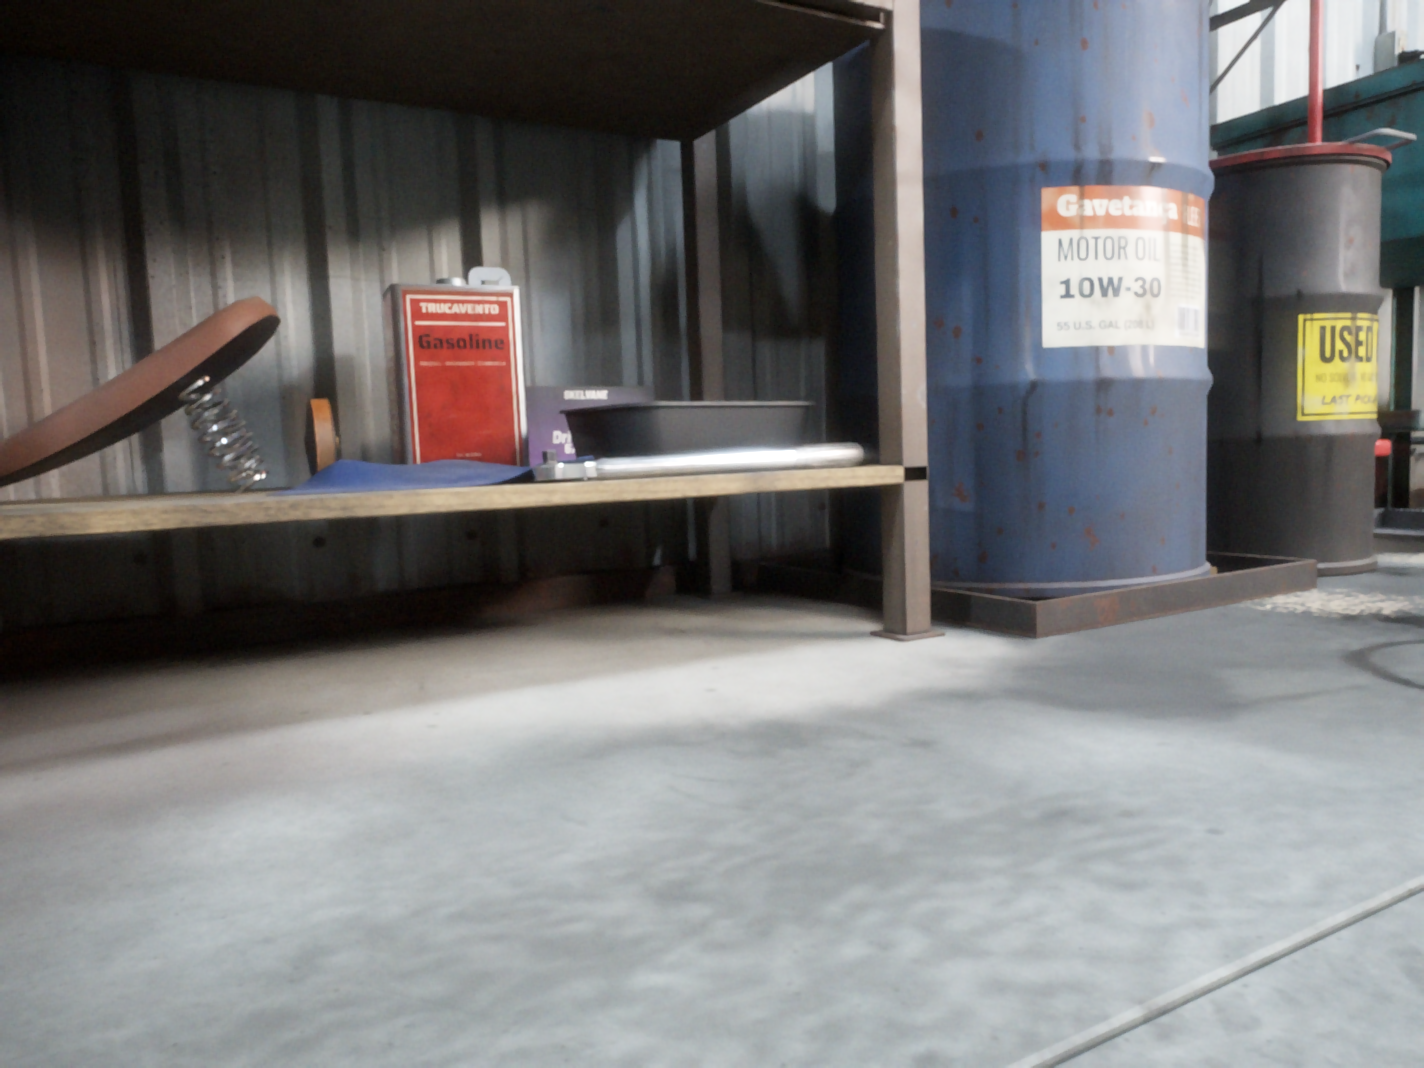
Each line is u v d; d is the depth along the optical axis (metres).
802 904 0.555
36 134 1.304
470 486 1.070
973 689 1.019
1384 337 2.916
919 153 1.251
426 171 1.549
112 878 0.627
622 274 1.692
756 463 1.198
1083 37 1.344
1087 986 0.461
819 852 0.625
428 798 0.753
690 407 1.189
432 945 0.524
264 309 1.047
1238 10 2.028
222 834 0.695
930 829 0.655
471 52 1.247
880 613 1.496
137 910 0.580
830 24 1.205
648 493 1.094
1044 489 1.403
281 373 1.465
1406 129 1.945
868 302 1.534
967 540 1.444
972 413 1.423
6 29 1.133
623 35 1.214
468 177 1.568
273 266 1.451
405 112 1.529
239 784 0.804
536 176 1.637
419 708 1.028
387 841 0.671
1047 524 1.407
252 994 0.483
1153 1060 0.405
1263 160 1.644
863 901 0.556
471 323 1.305
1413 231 1.949
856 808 0.698
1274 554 1.701
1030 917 0.530
